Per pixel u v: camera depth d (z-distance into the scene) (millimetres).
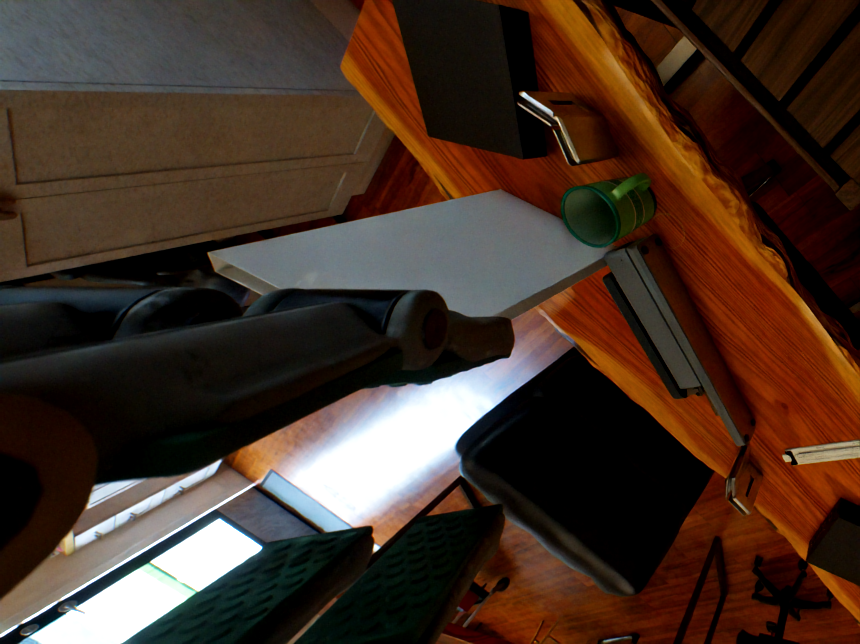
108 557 2974
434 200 1694
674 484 925
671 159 574
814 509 853
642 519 836
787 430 765
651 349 663
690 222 612
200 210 1227
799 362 686
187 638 70
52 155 879
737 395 732
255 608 77
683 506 922
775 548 2285
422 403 2417
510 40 511
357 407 2609
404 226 505
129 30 914
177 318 60
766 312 655
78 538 2733
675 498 917
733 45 406
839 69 395
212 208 1248
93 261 1134
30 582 2733
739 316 671
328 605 2054
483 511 111
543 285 519
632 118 560
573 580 3060
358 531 102
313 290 67
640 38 1231
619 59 529
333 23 1294
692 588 2707
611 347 769
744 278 636
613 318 735
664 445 947
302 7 1242
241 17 1101
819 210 1349
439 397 2348
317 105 1181
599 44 525
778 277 621
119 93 859
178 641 70
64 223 1009
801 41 391
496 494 718
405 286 433
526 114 561
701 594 2717
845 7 371
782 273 619
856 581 859
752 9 388
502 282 495
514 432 750
